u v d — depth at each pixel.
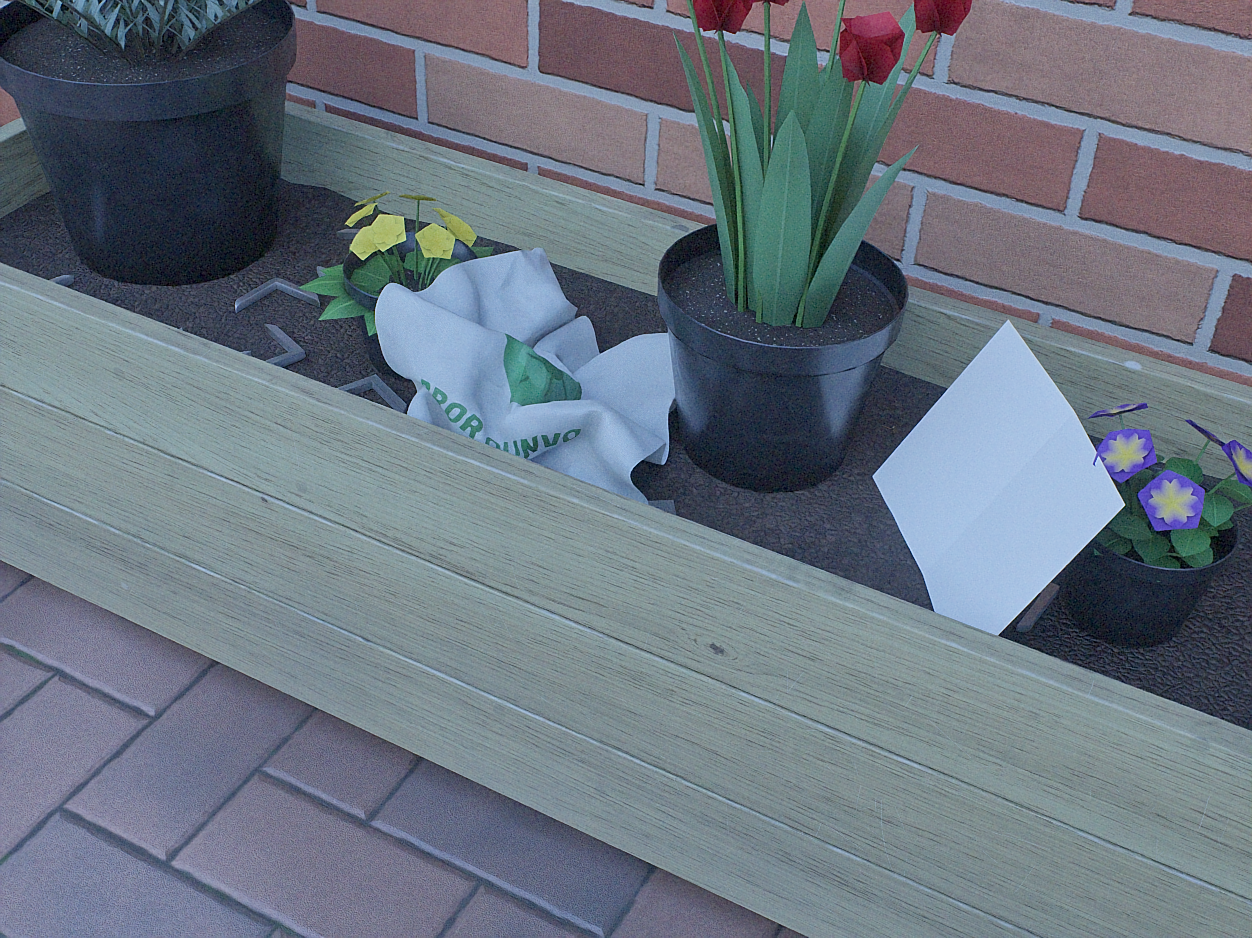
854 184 0.901
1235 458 0.843
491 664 1.016
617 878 1.079
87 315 1.024
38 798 1.112
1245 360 1.085
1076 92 1.040
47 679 1.205
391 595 1.029
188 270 1.162
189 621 1.172
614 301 1.182
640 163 1.244
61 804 1.109
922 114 1.102
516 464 0.916
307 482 1.006
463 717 1.065
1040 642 0.907
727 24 0.834
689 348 0.950
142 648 1.236
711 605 0.884
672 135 1.215
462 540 0.961
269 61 1.092
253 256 1.197
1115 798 0.814
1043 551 0.849
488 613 0.988
